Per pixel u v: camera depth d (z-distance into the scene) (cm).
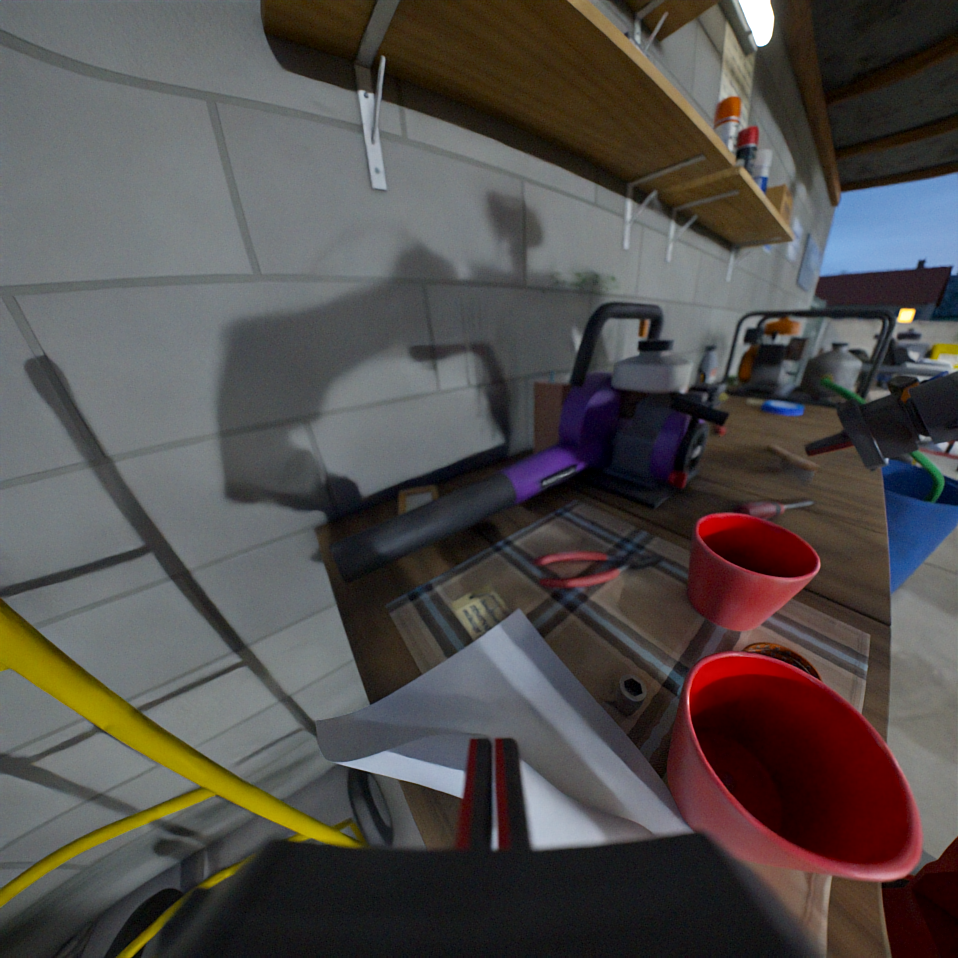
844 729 13.3
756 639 26.6
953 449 228.0
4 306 22.8
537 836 9.8
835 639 25.2
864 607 27.8
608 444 61.7
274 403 41.4
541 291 64.5
